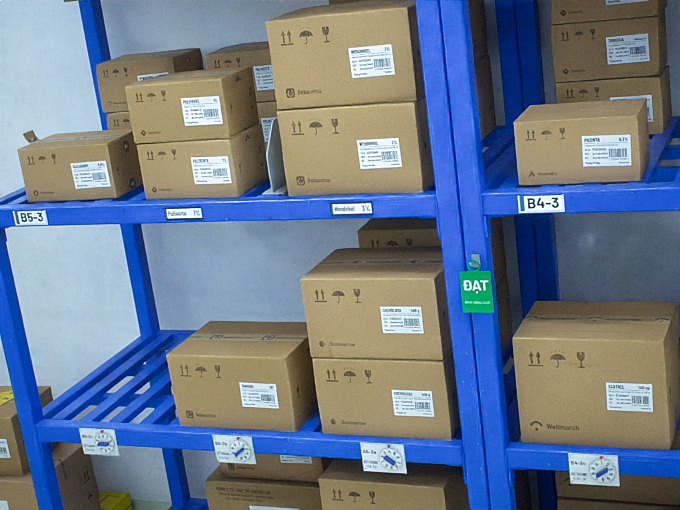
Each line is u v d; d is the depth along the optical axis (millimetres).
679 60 3059
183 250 3780
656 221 3211
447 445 2793
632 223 3236
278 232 3637
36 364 4144
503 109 3265
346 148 2668
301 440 2933
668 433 2614
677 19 3030
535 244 3249
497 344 2683
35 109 3813
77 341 4047
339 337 2837
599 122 2479
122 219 2917
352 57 2607
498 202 2558
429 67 2519
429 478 2950
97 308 3973
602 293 3328
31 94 3801
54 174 3007
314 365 2884
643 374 2591
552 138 2523
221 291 3777
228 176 2807
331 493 3025
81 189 2997
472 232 2600
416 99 2594
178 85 2783
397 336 2780
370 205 2664
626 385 2611
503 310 3268
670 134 2868
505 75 3131
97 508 4005
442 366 2757
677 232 3200
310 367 3043
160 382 3404
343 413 2893
